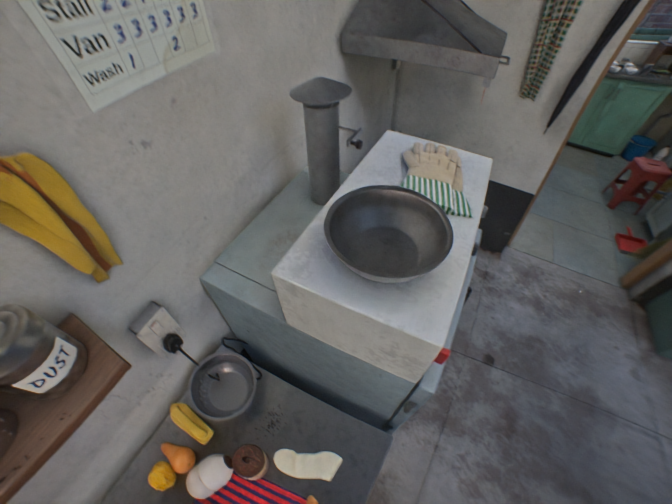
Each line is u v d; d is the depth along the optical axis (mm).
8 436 349
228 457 696
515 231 2185
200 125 637
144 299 659
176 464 682
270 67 762
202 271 823
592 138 3154
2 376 318
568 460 1327
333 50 1002
